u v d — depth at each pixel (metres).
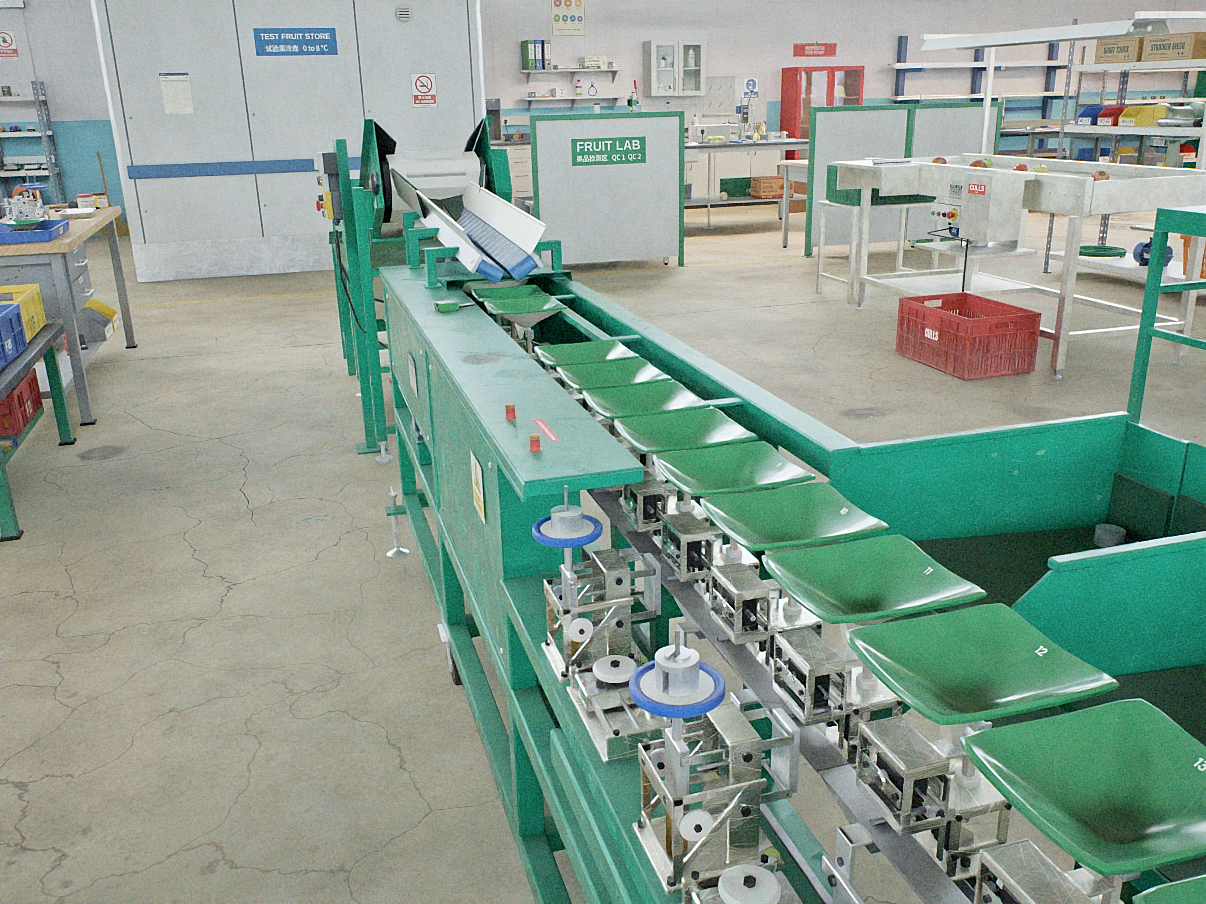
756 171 12.595
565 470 1.342
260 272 8.551
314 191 8.480
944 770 0.834
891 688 0.824
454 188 3.468
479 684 2.168
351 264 3.931
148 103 7.941
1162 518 1.463
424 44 8.375
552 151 7.869
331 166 3.749
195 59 7.941
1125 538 1.519
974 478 1.474
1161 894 0.599
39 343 3.883
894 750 0.851
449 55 8.455
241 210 8.366
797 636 1.032
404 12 8.232
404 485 3.209
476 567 1.857
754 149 10.258
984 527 1.507
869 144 8.599
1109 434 1.520
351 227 3.889
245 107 8.142
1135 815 0.727
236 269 8.491
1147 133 6.666
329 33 8.151
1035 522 1.532
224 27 7.930
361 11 8.168
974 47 5.961
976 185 4.973
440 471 2.216
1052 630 1.082
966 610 0.929
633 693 0.930
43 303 4.443
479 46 8.499
